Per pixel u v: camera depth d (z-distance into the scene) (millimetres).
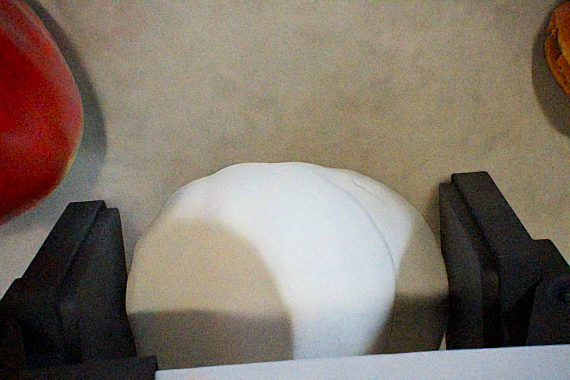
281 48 175
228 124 180
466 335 151
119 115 176
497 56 180
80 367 100
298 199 150
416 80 180
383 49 177
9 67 138
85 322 140
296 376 94
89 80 173
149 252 157
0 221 151
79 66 172
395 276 156
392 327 154
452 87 182
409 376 92
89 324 142
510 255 132
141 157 180
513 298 133
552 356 95
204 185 157
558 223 197
